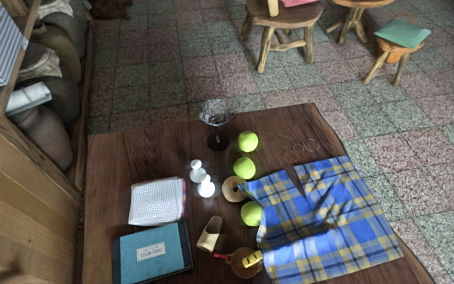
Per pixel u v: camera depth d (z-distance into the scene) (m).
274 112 1.047
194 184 0.859
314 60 2.478
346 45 2.620
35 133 1.339
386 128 1.980
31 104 1.319
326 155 0.924
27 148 1.218
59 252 1.310
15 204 1.076
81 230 1.535
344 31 2.582
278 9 2.114
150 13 3.013
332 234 0.752
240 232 0.766
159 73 2.374
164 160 0.915
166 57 2.516
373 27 2.813
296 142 0.958
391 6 3.075
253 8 2.126
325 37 2.706
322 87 2.254
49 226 1.272
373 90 2.229
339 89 2.238
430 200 1.636
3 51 1.199
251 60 2.481
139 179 0.871
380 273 0.700
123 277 0.686
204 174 0.779
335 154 0.926
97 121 2.036
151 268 0.698
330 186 0.849
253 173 0.839
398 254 0.726
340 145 0.949
